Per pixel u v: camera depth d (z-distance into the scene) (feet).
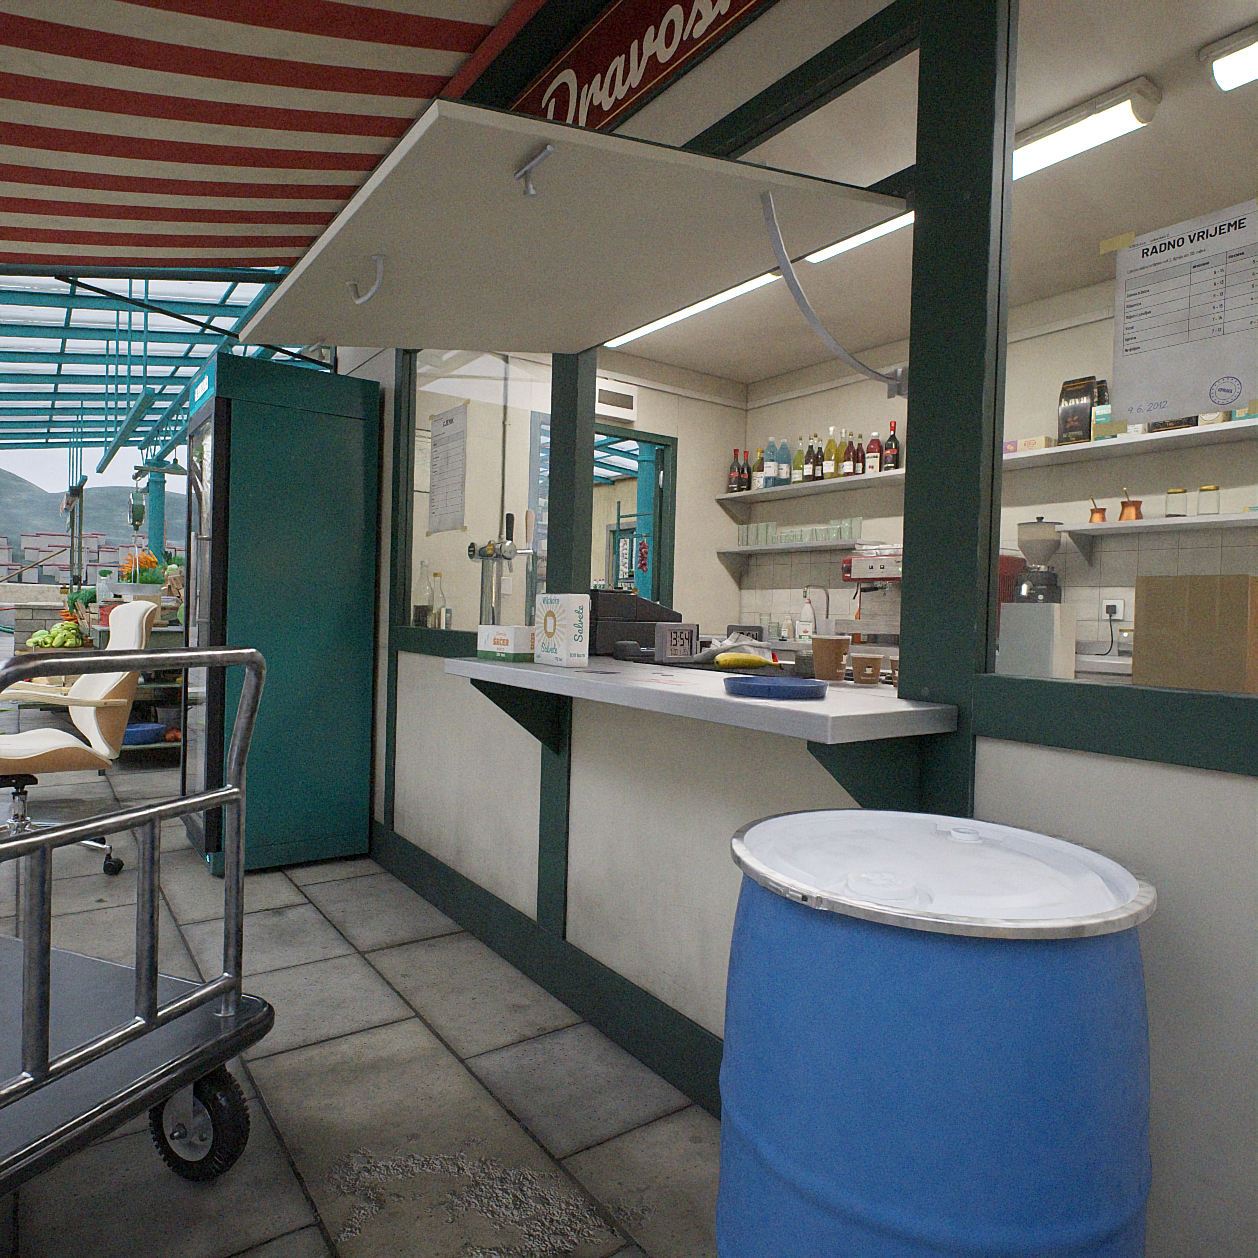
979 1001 2.549
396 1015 6.909
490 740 8.473
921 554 4.404
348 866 10.800
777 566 17.047
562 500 7.337
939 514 4.321
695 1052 5.803
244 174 8.926
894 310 13.371
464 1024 6.792
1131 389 3.664
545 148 3.212
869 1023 2.643
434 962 7.960
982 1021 2.541
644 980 6.348
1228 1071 3.293
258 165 8.782
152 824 4.367
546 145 3.252
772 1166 2.849
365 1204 4.720
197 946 8.169
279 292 4.725
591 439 7.265
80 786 14.909
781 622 16.935
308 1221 4.578
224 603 10.024
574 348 6.909
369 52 7.087
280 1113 5.538
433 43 7.163
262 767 10.291
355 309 5.123
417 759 10.011
